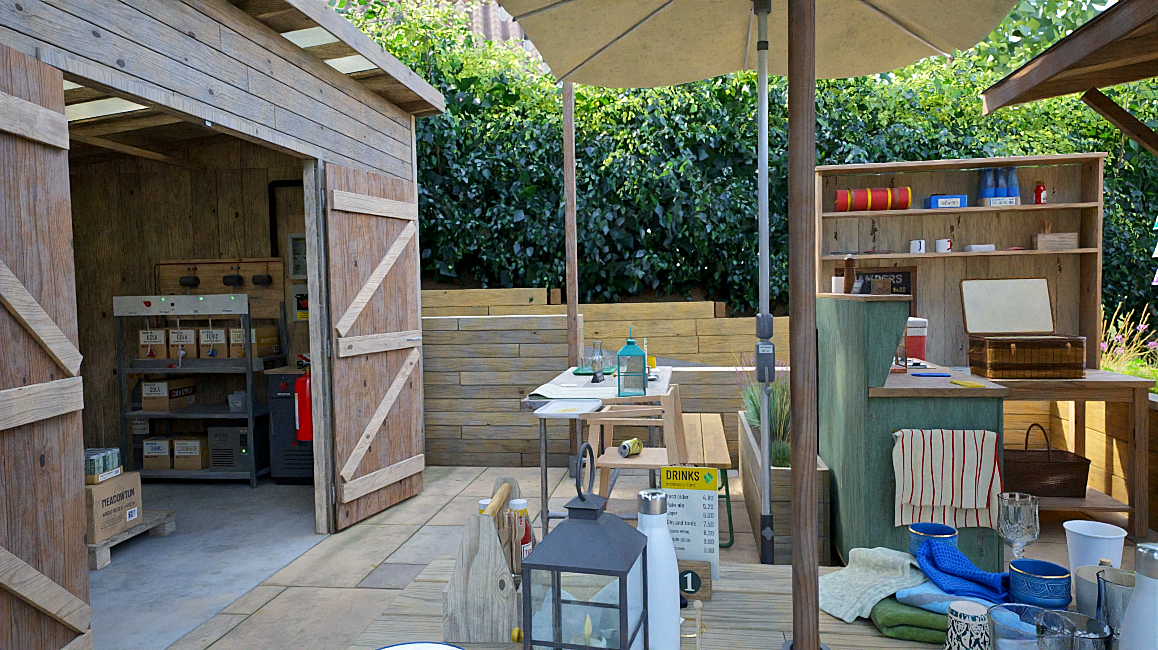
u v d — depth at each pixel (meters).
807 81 1.114
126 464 5.353
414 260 4.896
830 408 3.609
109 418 5.906
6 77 2.153
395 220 4.701
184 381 5.591
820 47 3.774
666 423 3.066
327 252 4.131
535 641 0.963
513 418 5.669
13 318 2.149
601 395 3.784
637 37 3.759
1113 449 4.412
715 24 3.606
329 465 4.178
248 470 5.311
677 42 3.719
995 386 2.862
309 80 4.045
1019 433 5.183
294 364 5.676
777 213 8.069
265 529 4.316
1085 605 1.156
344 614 3.153
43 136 2.270
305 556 3.861
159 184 5.755
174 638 2.980
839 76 3.937
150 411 5.441
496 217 7.999
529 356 5.630
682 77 4.017
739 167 9.143
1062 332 4.545
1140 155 8.727
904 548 2.914
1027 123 9.186
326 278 4.165
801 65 1.113
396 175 5.219
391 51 8.026
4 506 2.099
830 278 4.711
